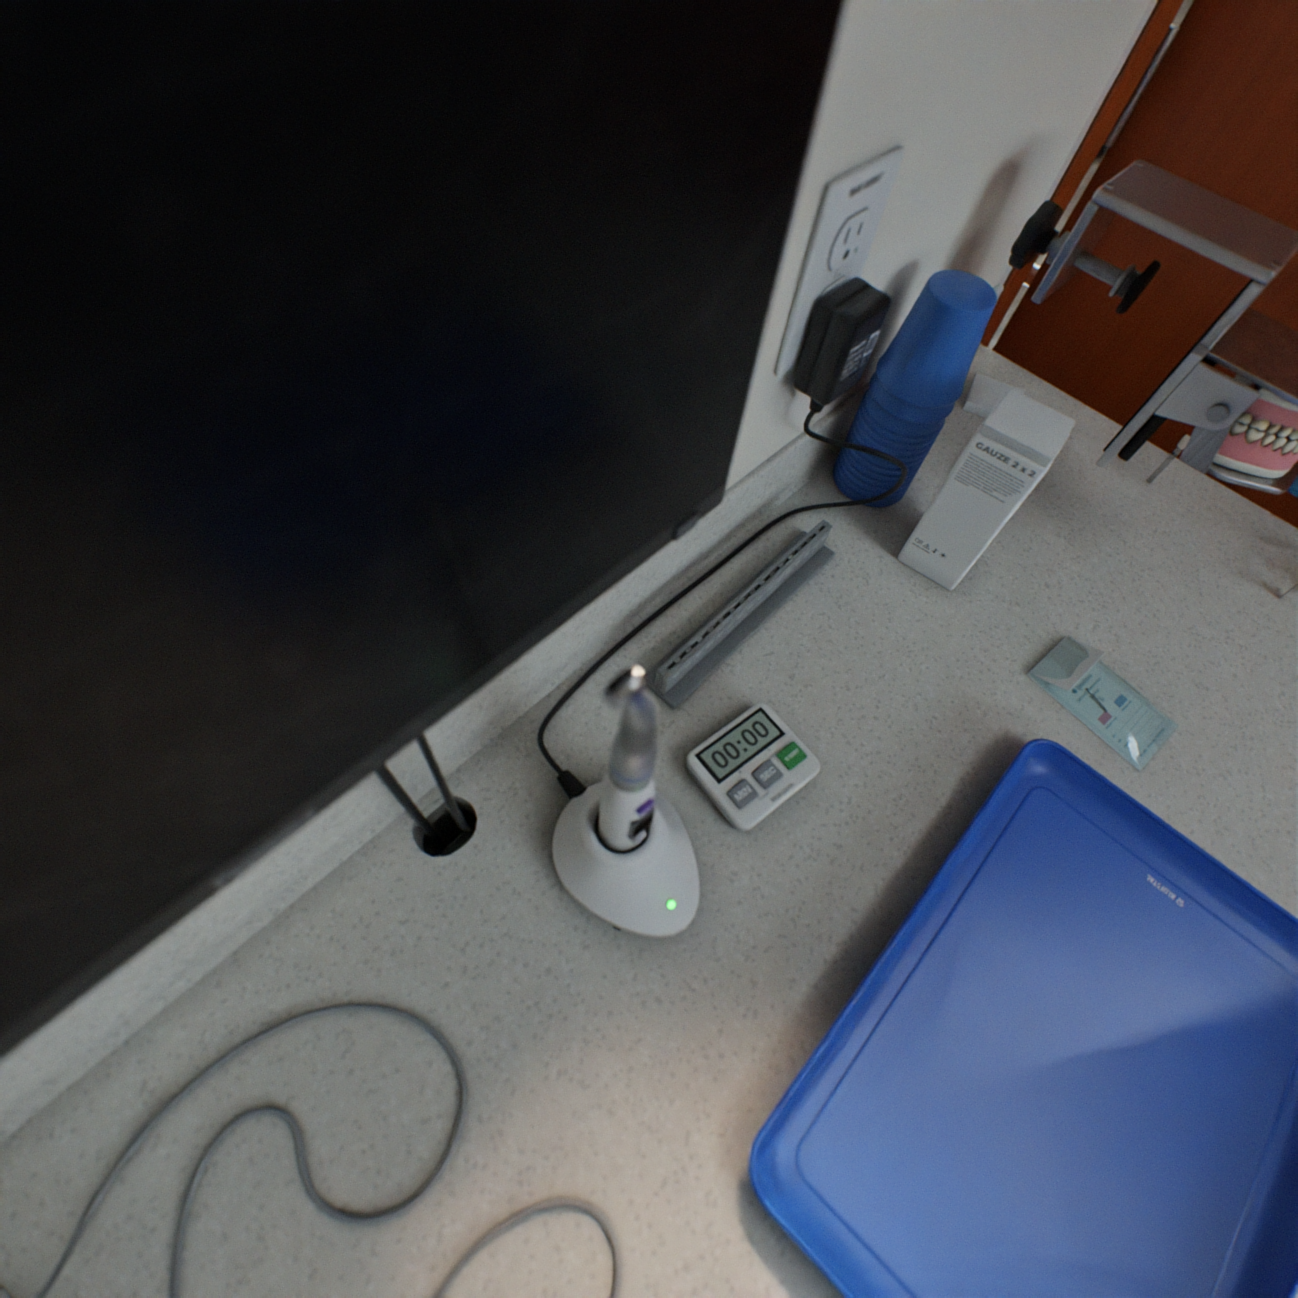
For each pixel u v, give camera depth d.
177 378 0.119
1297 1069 0.400
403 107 0.117
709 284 0.217
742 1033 0.386
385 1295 0.318
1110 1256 0.348
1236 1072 0.396
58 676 0.139
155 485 0.128
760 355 0.411
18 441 0.107
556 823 0.436
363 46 0.107
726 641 0.510
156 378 0.116
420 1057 0.366
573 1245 0.334
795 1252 0.340
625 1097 0.366
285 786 0.223
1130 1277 0.344
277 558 0.160
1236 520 0.634
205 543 0.144
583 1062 0.372
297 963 0.383
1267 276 0.407
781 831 0.447
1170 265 0.705
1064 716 0.511
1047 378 0.856
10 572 0.119
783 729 0.464
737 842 0.441
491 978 0.389
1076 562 0.590
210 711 0.176
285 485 0.149
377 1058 0.364
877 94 0.326
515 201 0.145
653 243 0.185
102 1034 0.348
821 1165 0.356
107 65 0.088
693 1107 0.367
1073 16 0.425
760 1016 0.392
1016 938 0.423
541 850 0.427
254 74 0.100
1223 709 0.527
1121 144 0.678
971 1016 0.398
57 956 0.194
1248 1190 0.368
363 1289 0.319
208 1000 0.370
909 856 0.446
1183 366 0.452
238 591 0.158
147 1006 0.362
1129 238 0.716
